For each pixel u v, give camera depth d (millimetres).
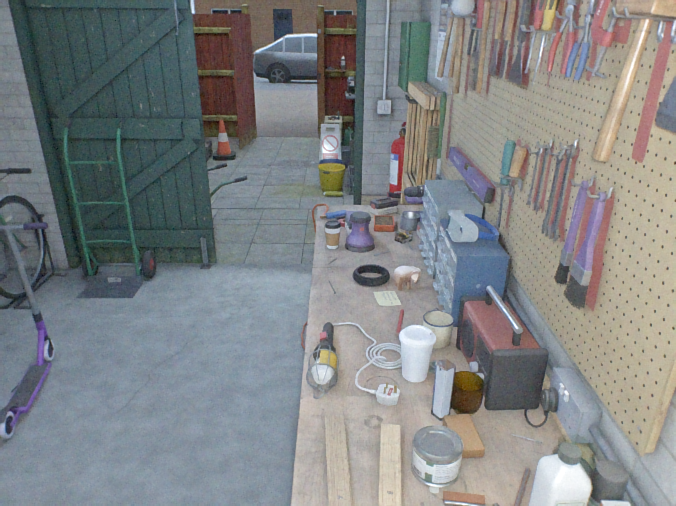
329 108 8315
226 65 8030
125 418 2517
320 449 1143
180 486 2155
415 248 2149
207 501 2090
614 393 963
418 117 3038
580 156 1099
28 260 3959
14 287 3717
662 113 746
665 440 854
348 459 1118
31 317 3350
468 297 1429
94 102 3564
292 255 4263
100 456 2298
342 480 1043
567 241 1094
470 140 1990
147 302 3539
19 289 3690
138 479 2186
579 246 1101
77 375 2814
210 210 3894
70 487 2146
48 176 3699
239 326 3276
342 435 1155
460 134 2149
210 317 3370
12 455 2299
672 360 799
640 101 884
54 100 3555
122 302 3536
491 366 1202
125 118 3586
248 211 5220
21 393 2564
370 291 1807
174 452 2323
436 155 2391
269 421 2507
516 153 1399
